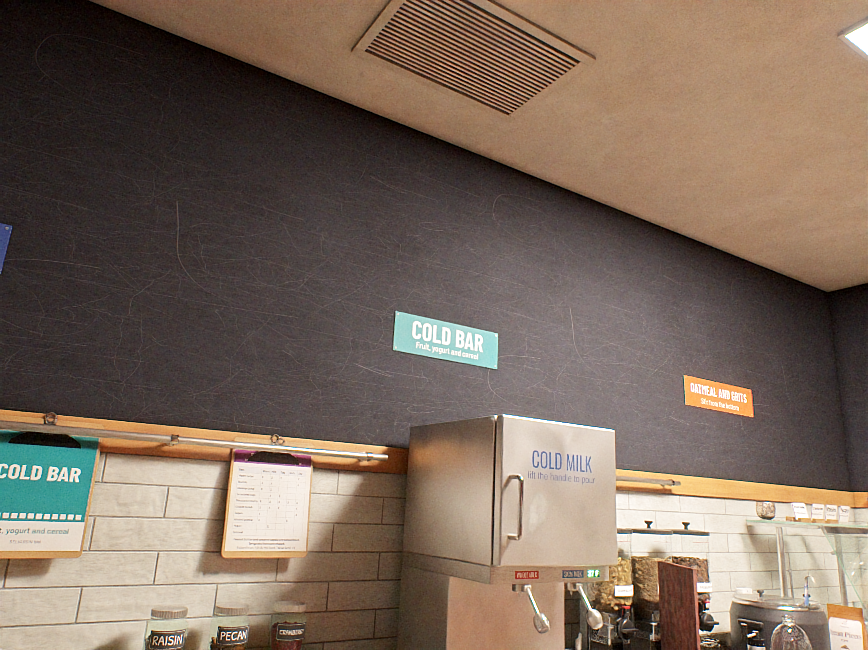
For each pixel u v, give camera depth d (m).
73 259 1.610
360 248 2.070
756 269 3.346
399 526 1.942
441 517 1.730
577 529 1.646
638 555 2.461
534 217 2.531
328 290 1.978
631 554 2.442
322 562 1.792
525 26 1.756
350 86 2.070
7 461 1.426
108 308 1.631
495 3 1.688
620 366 2.630
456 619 1.635
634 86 2.001
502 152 2.413
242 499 1.677
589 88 2.021
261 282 1.866
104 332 1.615
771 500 2.979
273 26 1.821
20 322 1.522
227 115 1.912
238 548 1.636
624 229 2.821
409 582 1.804
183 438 1.603
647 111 2.122
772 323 3.326
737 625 2.366
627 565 2.126
